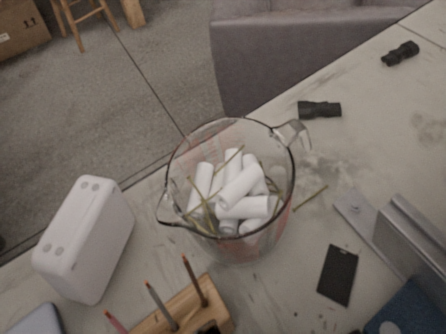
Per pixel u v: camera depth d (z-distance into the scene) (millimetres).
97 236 416
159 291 435
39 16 2304
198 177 472
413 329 369
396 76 656
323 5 1514
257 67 1202
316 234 465
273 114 620
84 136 1753
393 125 578
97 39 2352
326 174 525
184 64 2074
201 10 2478
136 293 436
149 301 428
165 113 1808
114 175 1571
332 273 428
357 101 622
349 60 700
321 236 463
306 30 1108
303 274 433
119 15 2542
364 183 510
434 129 564
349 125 586
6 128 1847
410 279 403
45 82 2085
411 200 485
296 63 1177
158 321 378
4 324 426
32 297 445
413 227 391
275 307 411
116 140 1714
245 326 400
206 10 2472
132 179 1547
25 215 1474
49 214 1466
